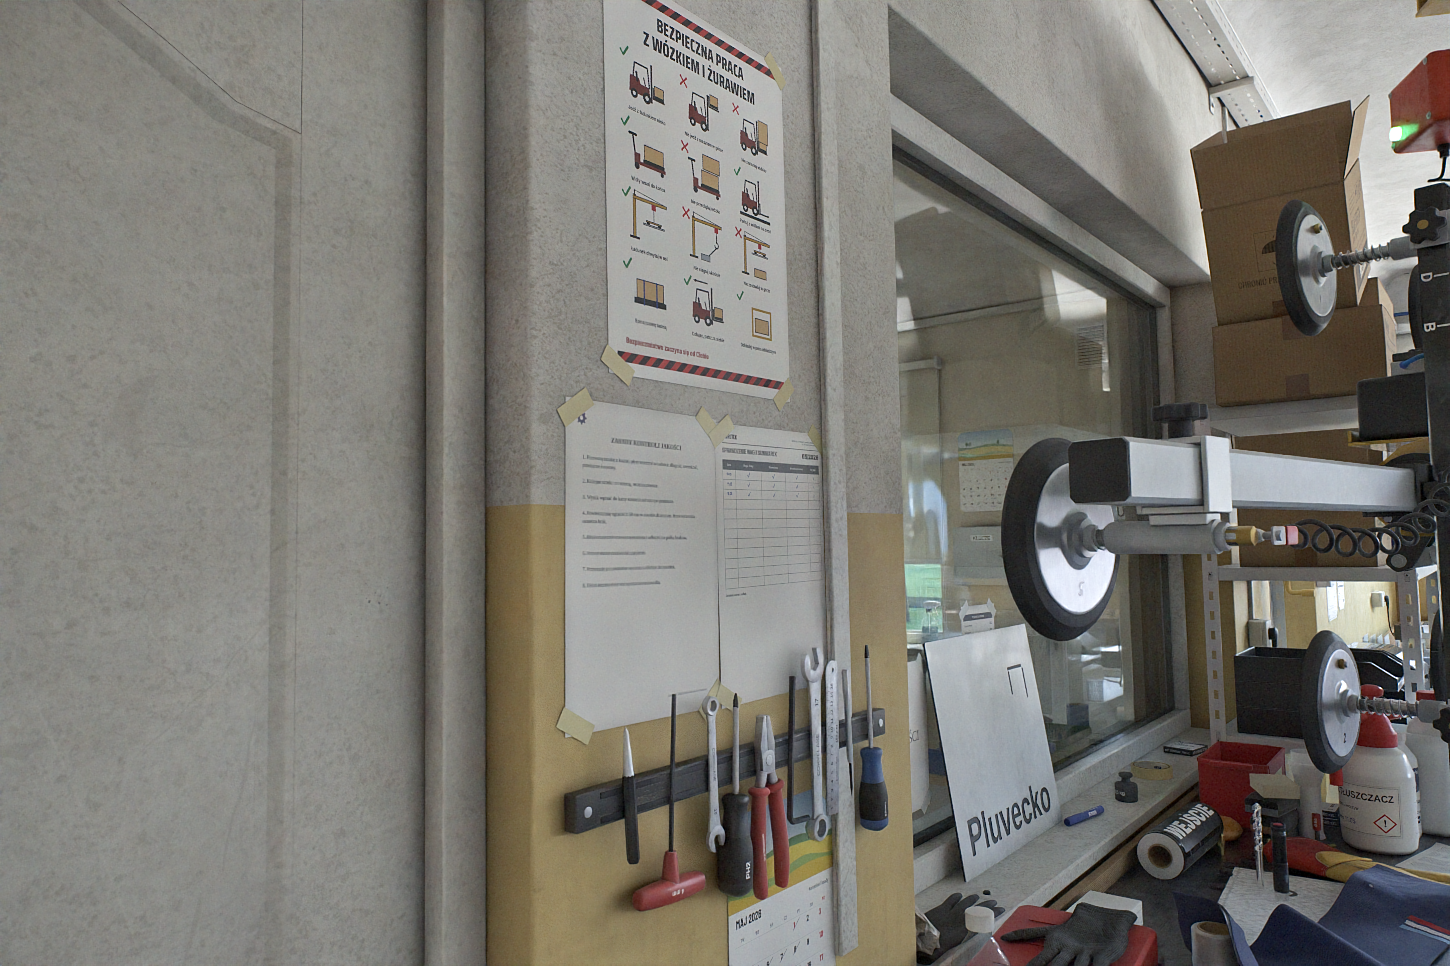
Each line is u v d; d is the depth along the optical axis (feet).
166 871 2.212
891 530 4.272
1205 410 3.259
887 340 4.340
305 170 2.559
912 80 5.296
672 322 3.211
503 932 2.703
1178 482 3.059
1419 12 6.401
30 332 2.066
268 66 2.496
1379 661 8.216
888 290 4.374
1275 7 10.638
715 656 3.284
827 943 3.709
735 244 3.503
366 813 2.591
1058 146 6.240
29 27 2.097
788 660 3.614
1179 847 5.889
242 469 2.406
